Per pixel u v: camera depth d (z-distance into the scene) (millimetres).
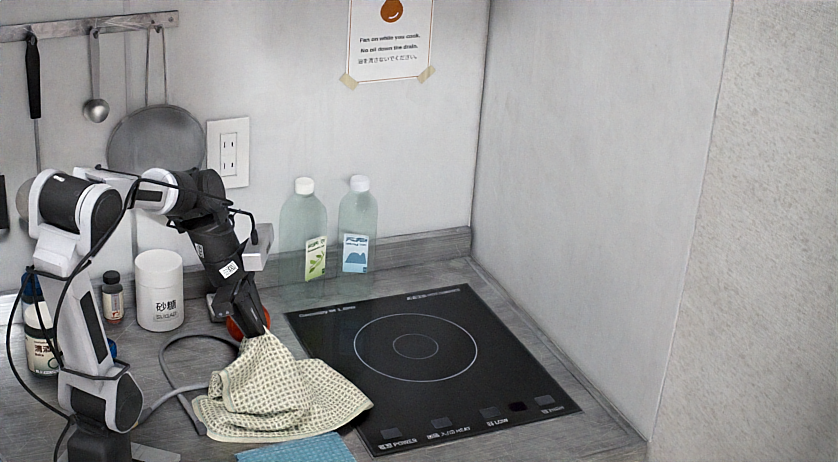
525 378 1770
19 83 1726
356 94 1930
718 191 1441
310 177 1962
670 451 1591
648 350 1614
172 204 1475
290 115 1904
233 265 1578
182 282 1865
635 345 1645
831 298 1258
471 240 2122
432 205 2070
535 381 1763
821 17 1229
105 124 1800
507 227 1984
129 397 1446
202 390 1724
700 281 1494
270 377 1646
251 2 1804
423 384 1750
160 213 1477
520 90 1890
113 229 1327
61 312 1359
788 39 1285
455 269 2078
